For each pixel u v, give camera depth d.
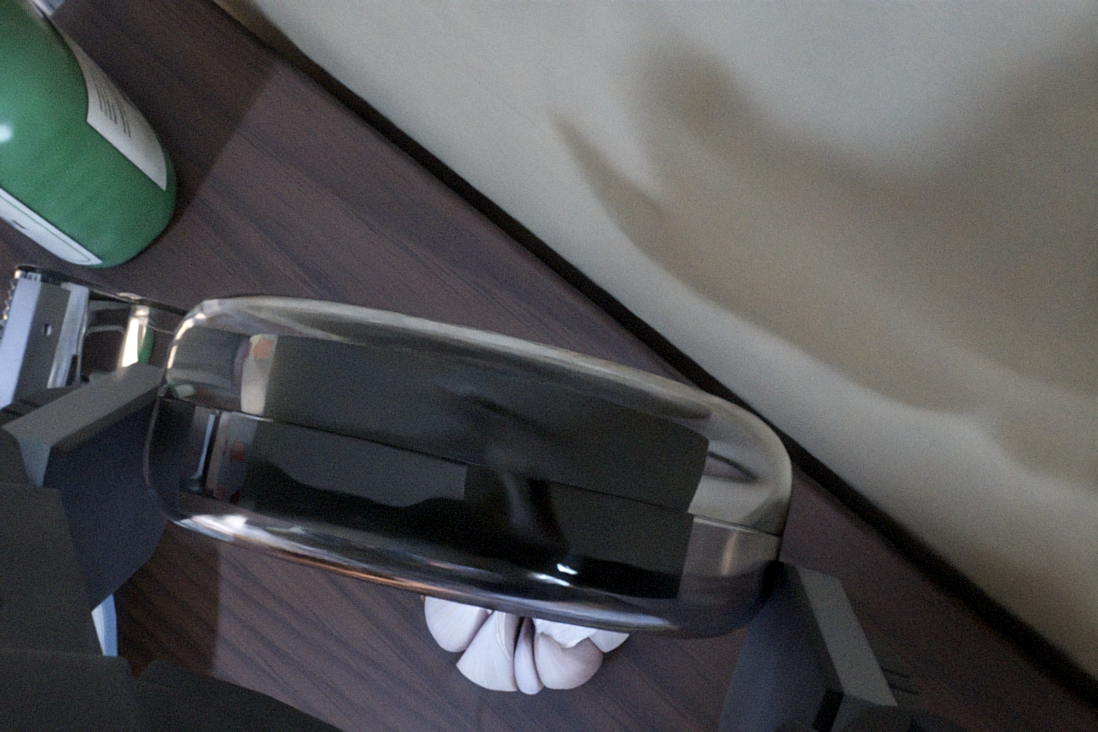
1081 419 0.189
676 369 0.366
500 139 0.320
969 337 0.196
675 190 0.246
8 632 0.067
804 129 0.177
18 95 0.328
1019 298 0.170
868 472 0.326
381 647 0.357
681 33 0.181
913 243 0.182
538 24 0.224
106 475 0.123
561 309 0.374
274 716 0.081
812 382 0.292
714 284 0.284
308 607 0.364
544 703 0.345
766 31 0.160
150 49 0.426
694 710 0.337
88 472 0.118
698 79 0.190
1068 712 0.320
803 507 0.346
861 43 0.145
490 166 0.357
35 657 0.061
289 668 0.360
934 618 0.332
